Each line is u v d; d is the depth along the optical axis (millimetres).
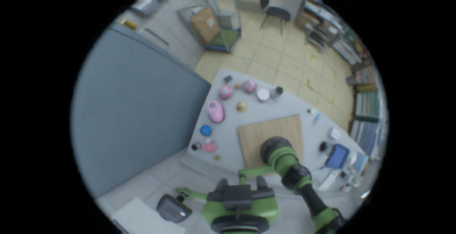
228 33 1167
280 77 1300
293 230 166
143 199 184
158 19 343
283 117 518
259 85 521
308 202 127
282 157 349
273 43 1231
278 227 211
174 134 510
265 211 74
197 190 381
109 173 117
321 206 86
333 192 443
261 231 58
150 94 256
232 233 50
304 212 292
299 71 1229
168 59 247
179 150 638
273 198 94
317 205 97
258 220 62
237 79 535
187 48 1040
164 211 134
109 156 131
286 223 230
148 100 258
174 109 427
